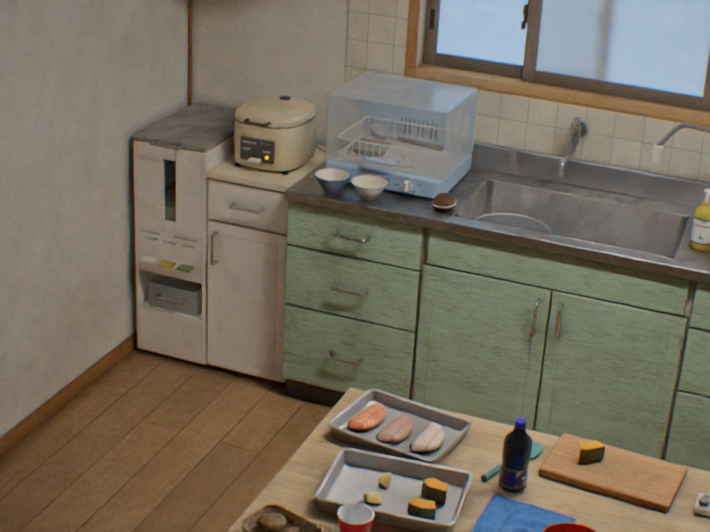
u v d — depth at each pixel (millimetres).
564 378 4124
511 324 4126
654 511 2559
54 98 4055
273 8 4659
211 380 4716
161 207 4593
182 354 4805
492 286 4104
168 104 4792
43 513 3872
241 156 4449
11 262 4009
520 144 4477
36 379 4286
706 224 3899
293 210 4287
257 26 4711
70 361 4479
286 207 4390
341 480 2613
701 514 2546
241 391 4651
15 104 3857
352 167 4284
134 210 4708
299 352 4491
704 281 3797
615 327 3988
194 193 4516
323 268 4325
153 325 4807
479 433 2819
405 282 4222
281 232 4435
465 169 4433
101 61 4278
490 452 2747
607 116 4316
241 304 4612
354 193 4253
